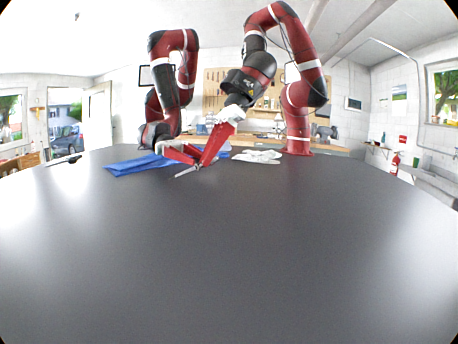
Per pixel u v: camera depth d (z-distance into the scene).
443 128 0.579
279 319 0.093
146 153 0.742
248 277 0.137
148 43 0.483
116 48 1.626
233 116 0.359
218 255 0.166
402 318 0.051
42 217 0.166
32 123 1.413
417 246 0.124
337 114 2.048
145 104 0.860
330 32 1.210
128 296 0.101
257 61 0.353
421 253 0.109
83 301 0.079
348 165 0.657
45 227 0.147
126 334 0.068
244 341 0.077
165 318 0.090
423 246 0.118
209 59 2.164
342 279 0.120
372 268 0.121
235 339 0.079
